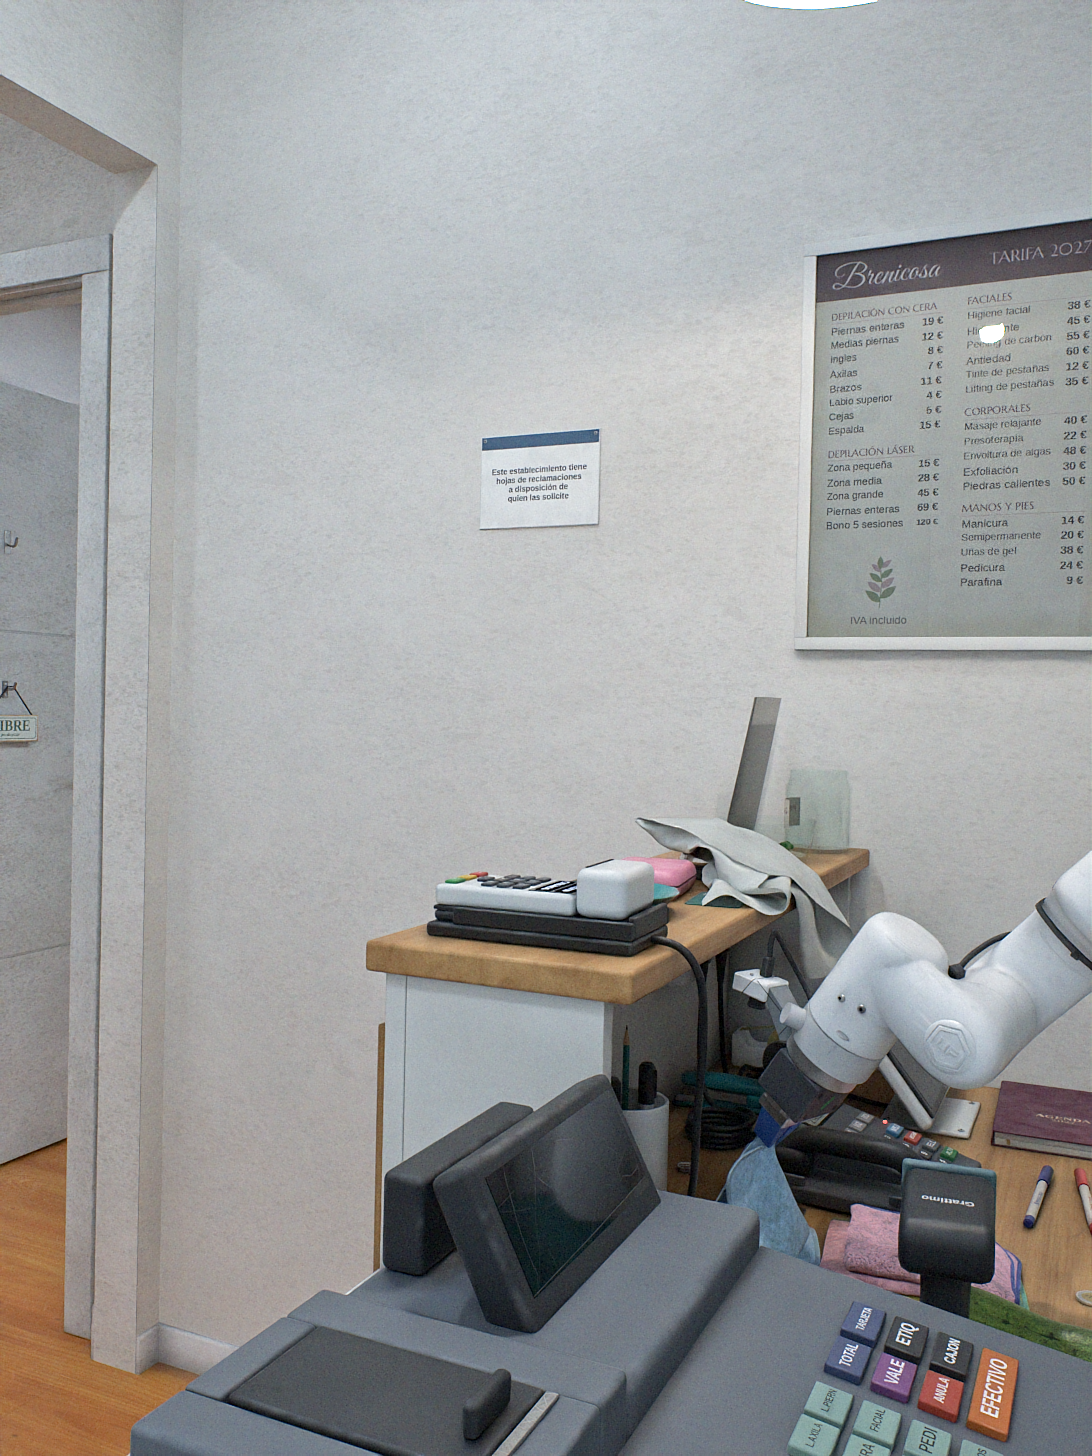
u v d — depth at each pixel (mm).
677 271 1868
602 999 901
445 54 2039
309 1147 2164
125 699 2262
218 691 2246
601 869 968
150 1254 2286
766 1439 607
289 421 2176
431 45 2050
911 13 1721
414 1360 589
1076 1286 1088
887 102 1735
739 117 1826
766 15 1808
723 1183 1305
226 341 2235
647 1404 614
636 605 1899
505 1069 946
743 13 1823
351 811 2124
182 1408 547
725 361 1837
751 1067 1647
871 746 1748
